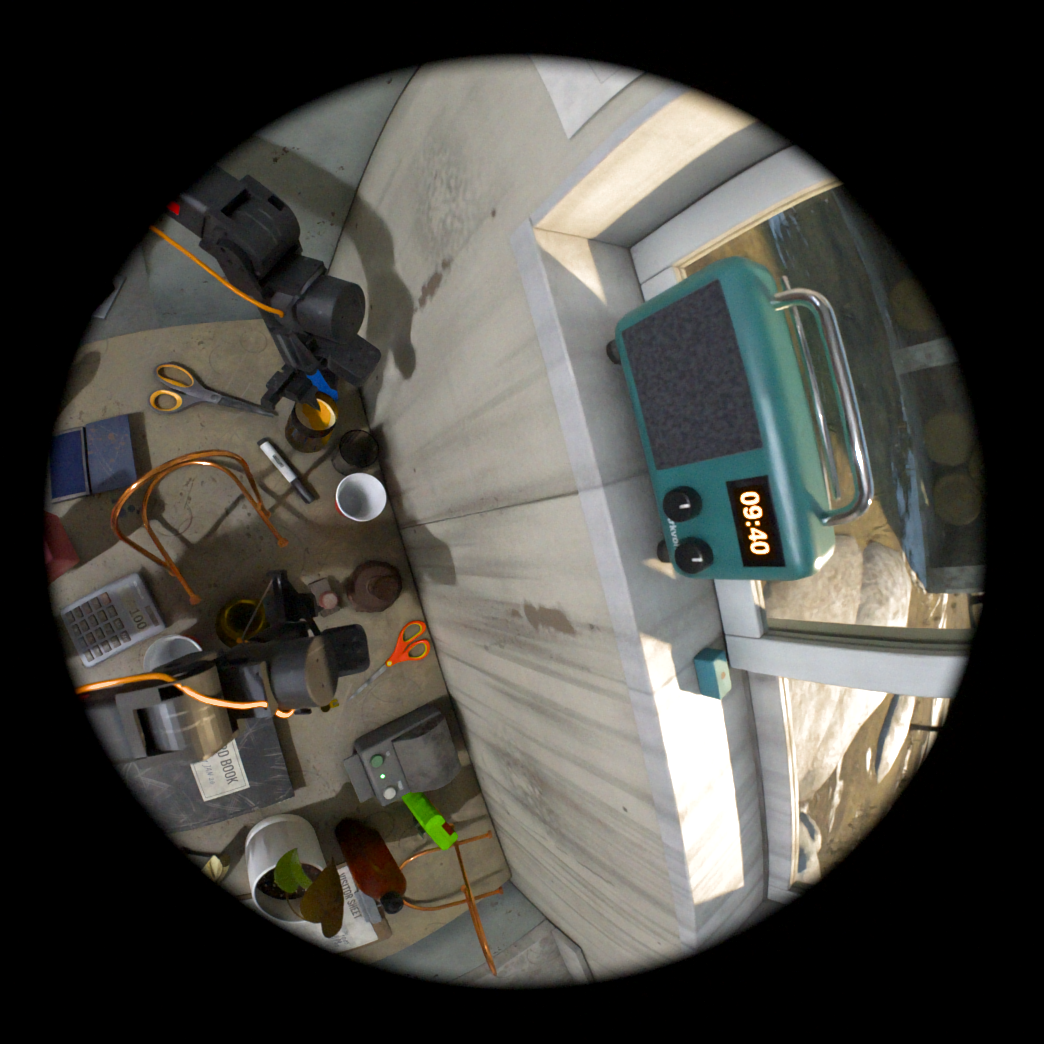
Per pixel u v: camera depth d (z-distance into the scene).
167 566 0.546
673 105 0.205
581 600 0.408
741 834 0.433
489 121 0.326
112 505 0.543
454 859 0.796
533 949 0.710
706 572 0.328
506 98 0.301
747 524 0.287
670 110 0.211
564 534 0.402
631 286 0.388
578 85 0.244
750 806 0.446
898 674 0.290
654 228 0.362
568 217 0.318
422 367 0.547
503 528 0.491
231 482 0.644
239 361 0.660
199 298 0.695
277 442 0.689
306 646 0.334
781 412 0.256
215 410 0.636
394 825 0.737
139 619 0.540
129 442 0.541
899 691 0.290
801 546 0.264
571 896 0.638
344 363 0.441
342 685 0.715
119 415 0.553
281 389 0.470
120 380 0.554
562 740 0.513
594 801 0.491
